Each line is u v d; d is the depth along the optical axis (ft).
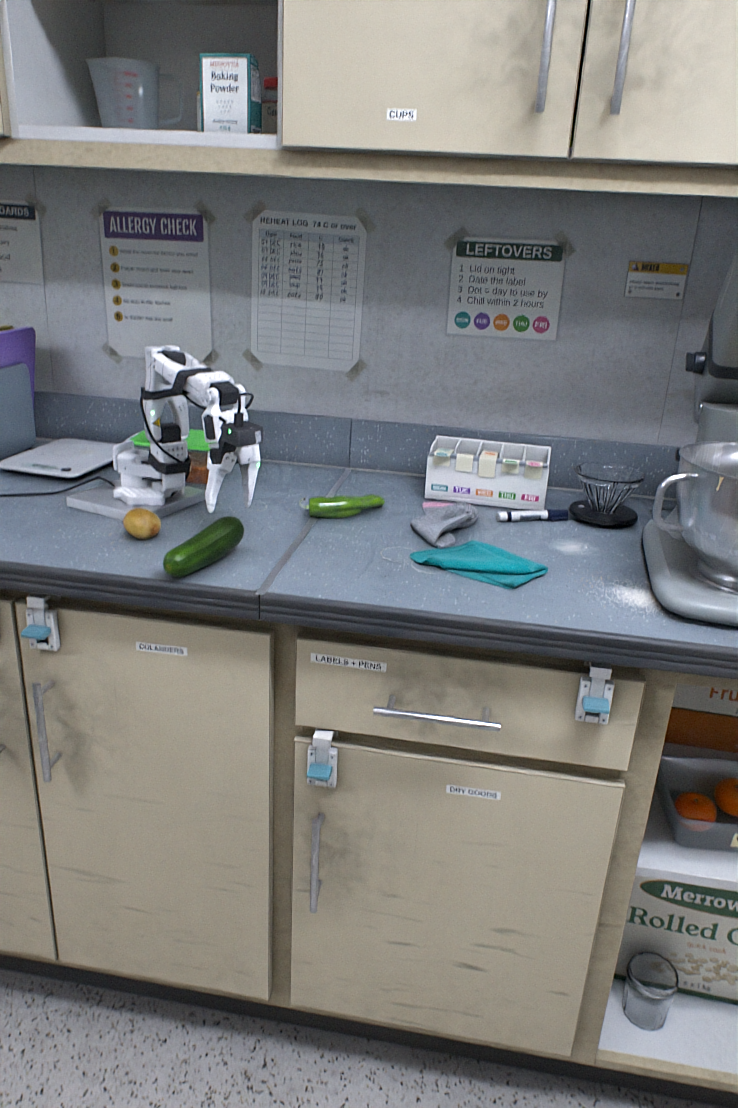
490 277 4.853
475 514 4.405
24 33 3.946
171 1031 4.816
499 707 3.610
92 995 5.010
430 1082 4.608
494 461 4.644
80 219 5.139
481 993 4.232
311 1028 4.879
